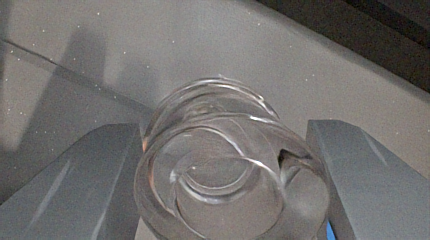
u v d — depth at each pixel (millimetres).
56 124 157
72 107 156
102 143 101
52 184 86
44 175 90
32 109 155
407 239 68
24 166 159
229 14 153
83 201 81
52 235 72
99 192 83
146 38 153
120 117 158
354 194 80
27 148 158
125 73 155
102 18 150
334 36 715
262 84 159
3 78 152
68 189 84
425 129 168
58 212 78
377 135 167
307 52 158
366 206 76
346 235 75
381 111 165
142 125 159
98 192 83
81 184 86
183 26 153
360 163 90
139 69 155
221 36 155
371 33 719
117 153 97
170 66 156
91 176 89
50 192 84
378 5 630
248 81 159
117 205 87
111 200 82
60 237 71
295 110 162
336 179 85
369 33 719
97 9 150
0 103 154
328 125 106
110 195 82
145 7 151
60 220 76
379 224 72
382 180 84
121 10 150
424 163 171
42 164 160
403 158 170
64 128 158
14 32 149
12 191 161
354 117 165
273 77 159
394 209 75
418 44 728
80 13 149
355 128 104
